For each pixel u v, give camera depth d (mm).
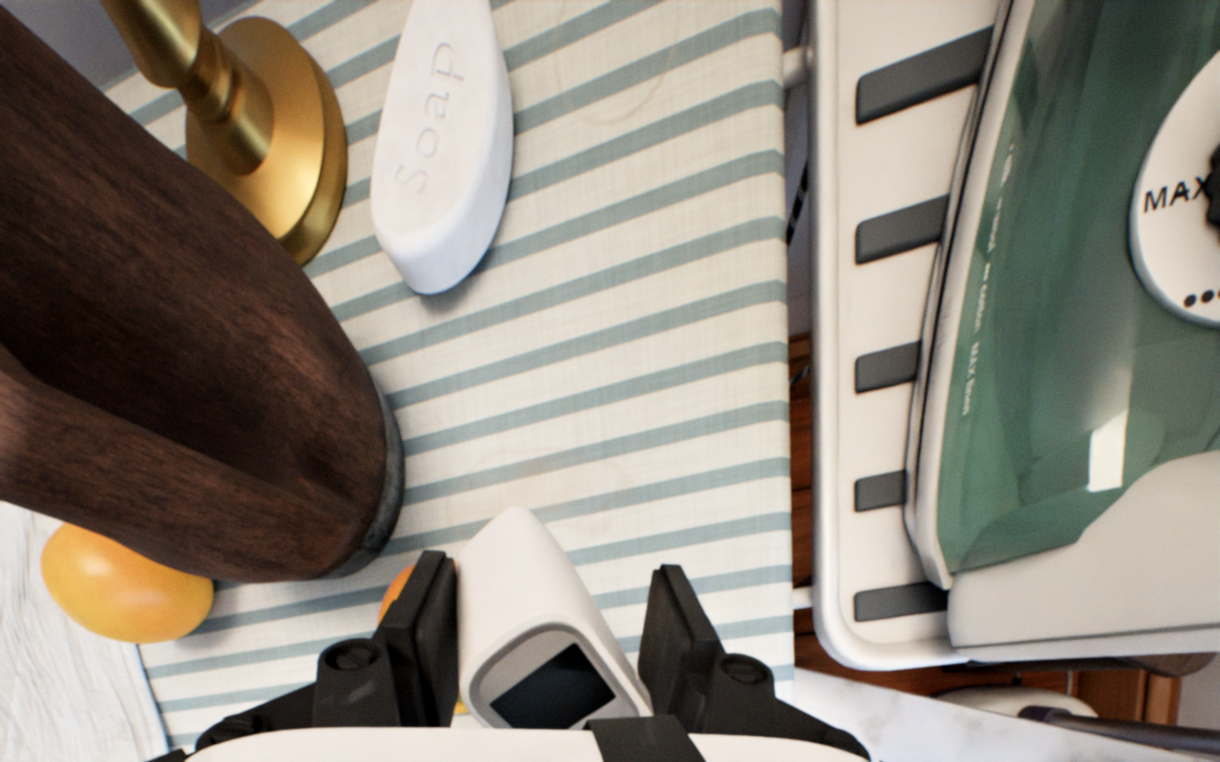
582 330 207
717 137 183
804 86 413
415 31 176
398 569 247
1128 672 789
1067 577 140
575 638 96
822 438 198
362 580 253
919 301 191
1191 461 125
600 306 203
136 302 117
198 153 215
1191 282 120
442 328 219
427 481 235
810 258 197
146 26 164
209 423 142
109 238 110
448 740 55
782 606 211
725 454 203
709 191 187
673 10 179
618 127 190
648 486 212
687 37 180
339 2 203
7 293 98
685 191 189
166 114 229
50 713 321
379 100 207
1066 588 140
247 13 213
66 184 103
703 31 178
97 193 108
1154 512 123
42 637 309
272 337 149
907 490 198
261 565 187
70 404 89
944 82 175
